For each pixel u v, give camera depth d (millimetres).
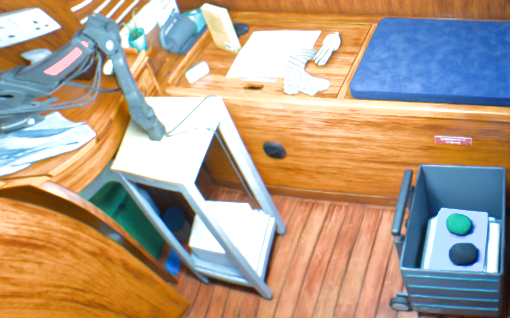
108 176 1667
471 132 1609
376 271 1696
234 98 1628
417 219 1571
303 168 1839
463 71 1657
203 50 1891
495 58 1714
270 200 1702
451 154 1691
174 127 1279
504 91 1578
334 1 2047
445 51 1750
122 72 1079
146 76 1539
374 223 1859
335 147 1736
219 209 1614
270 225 1698
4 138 1103
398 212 1395
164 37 1764
